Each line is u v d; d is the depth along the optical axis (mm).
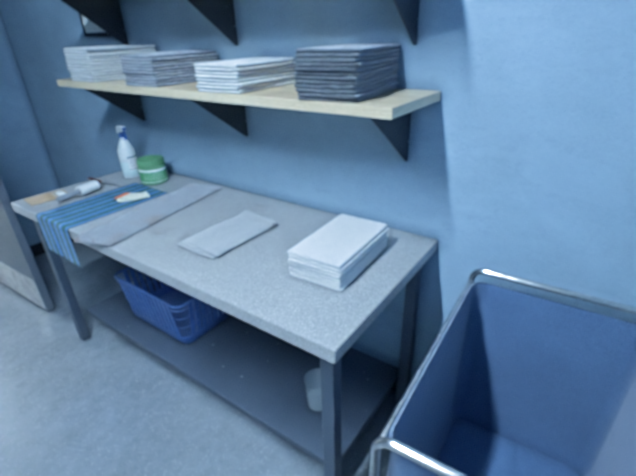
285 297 1219
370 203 1642
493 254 1430
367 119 1500
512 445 1564
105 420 1887
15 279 2716
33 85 2893
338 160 1648
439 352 1136
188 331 2141
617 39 1017
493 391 1560
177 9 1819
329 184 1723
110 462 1700
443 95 1311
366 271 1340
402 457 845
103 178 2279
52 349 2325
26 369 2189
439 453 1534
